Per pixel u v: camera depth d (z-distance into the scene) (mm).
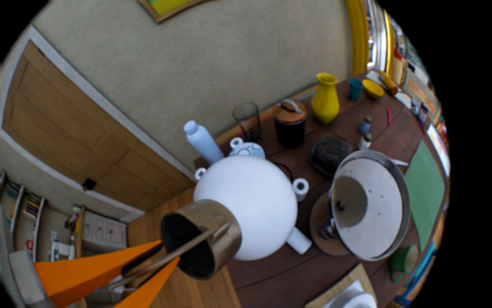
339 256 253
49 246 777
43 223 829
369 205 137
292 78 846
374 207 130
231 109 966
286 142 454
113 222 1550
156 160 1128
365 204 142
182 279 1124
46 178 760
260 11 429
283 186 130
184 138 1050
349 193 165
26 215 580
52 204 1009
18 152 414
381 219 114
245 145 453
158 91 718
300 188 371
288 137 426
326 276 245
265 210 119
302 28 506
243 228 111
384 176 132
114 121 750
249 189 126
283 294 278
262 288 313
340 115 416
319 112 396
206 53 617
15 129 301
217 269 84
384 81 278
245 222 113
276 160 477
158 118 856
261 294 304
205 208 106
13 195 451
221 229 87
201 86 775
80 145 752
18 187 570
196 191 166
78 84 462
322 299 207
